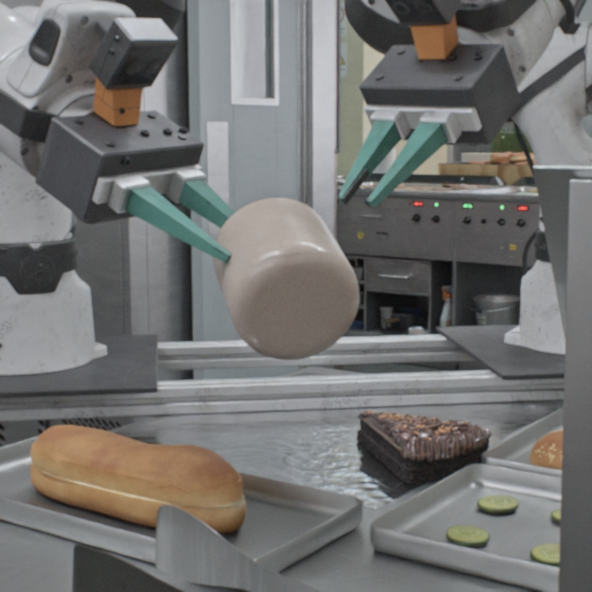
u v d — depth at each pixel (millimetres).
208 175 2913
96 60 706
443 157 7952
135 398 1137
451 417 1136
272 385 1157
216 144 2933
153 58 712
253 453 1009
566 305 473
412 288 5547
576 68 1246
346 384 1169
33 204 1166
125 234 2772
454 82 741
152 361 1239
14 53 744
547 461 929
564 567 487
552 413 1154
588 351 470
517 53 790
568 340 474
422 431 951
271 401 1159
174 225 682
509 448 989
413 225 5488
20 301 1171
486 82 744
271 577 674
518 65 798
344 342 1387
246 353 1371
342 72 6573
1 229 1163
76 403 1133
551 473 899
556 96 1260
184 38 2887
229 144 2983
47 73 716
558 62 1252
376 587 714
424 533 804
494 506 845
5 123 732
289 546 740
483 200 5240
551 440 952
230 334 3045
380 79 781
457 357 1412
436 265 5522
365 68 6517
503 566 715
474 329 1440
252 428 1094
